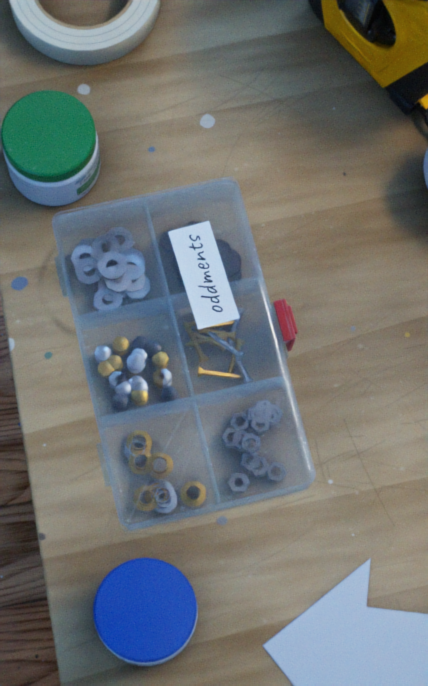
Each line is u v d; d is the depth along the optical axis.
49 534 0.922
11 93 1.009
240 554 0.923
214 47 1.025
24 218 0.983
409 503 0.937
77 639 0.904
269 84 1.018
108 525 0.925
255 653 0.906
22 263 0.973
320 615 0.913
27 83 1.011
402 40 0.932
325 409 0.953
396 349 0.966
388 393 0.958
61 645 0.903
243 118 1.010
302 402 0.954
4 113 1.004
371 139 1.009
